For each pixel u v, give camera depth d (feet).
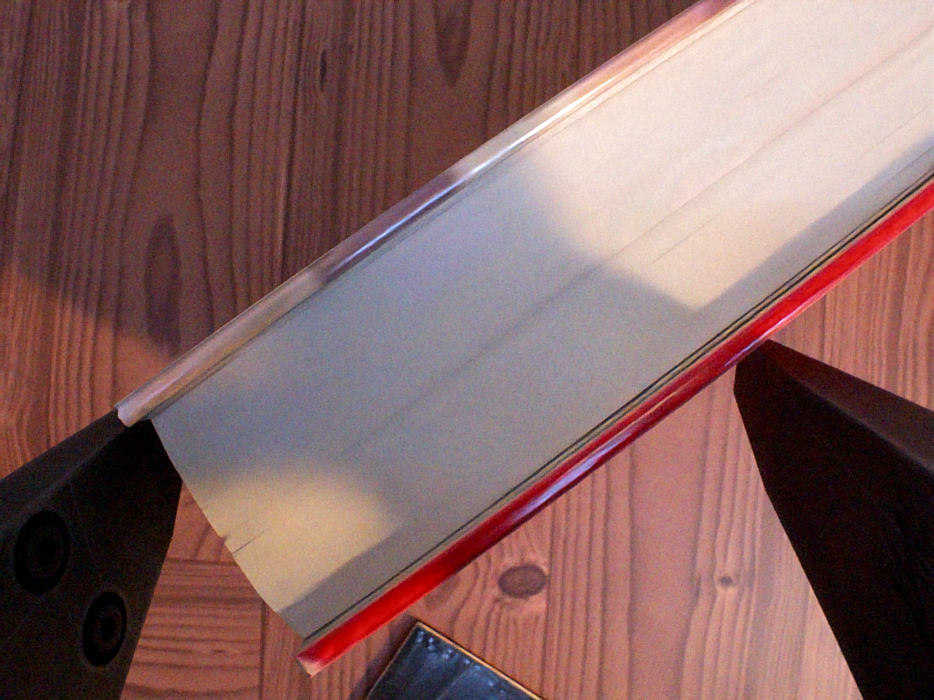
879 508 0.233
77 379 0.734
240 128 0.751
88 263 0.736
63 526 0.243
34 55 0.733
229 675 0.743
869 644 0.247
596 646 0.774
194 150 0.746
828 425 0.257
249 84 0.752
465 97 0.770
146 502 0.296
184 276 0.744
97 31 0.739
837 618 0.267
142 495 0.293
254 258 0.750
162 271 0.743
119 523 0.277
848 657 0.262
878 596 0.239
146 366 0.740
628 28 0.785
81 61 0.738
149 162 0.743
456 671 0.748
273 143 0.753
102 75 0.739
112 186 0.739
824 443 0.261
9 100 0.731
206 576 0.743
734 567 0.788
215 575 0.743
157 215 0.743
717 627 0.786
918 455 0.214
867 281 0.804
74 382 0.734
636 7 0.786
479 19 0.772
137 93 0.742
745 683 0.788
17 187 0.731
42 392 0.731
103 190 0.738
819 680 0.795
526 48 0.776
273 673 0.747
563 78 0.779
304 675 0.749
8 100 0.731
